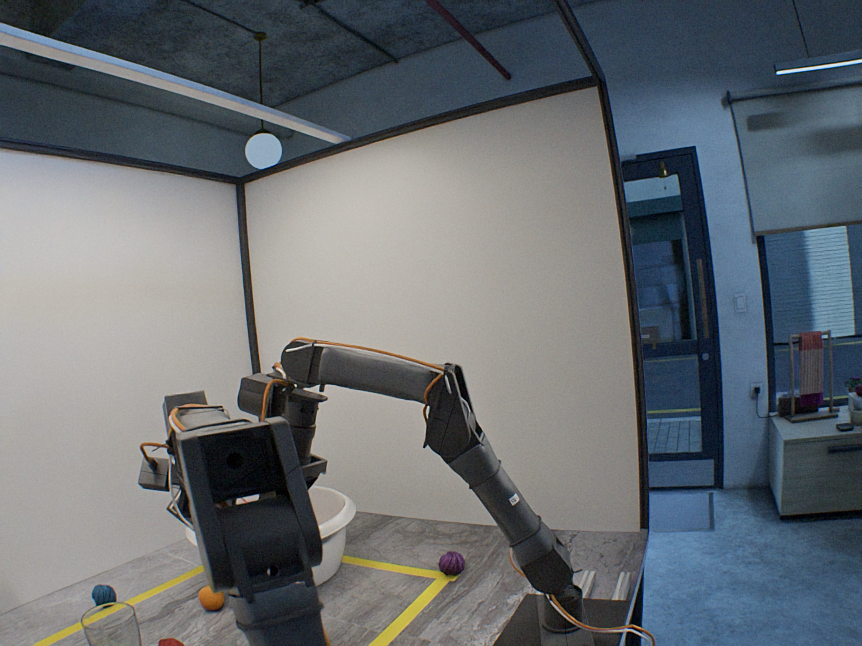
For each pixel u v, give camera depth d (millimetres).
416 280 1312
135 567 1073
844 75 2573
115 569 1054
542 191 1154
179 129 3810
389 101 4097
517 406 1205
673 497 3106
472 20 3515
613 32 3261
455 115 1221
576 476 1144
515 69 3606
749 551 2207
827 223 2682
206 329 1431
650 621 1852
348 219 1400
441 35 3708
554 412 1164
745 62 2871
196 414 533
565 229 1135
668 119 3145
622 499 1096
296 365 790
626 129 3279
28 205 980
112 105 3257
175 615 866
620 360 1092
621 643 706
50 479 965
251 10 3022
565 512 1158
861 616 1504
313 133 1279
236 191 1571
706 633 1670
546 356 1168
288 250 1504
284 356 794
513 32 3592
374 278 1370
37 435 956
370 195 1365
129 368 1197
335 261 1426
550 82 3495
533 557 710
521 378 1197
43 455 961
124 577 1016
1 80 2508
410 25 3515
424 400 742
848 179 2602
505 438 1221
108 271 1167
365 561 1107
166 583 1001
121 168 1211
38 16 2343
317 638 336
